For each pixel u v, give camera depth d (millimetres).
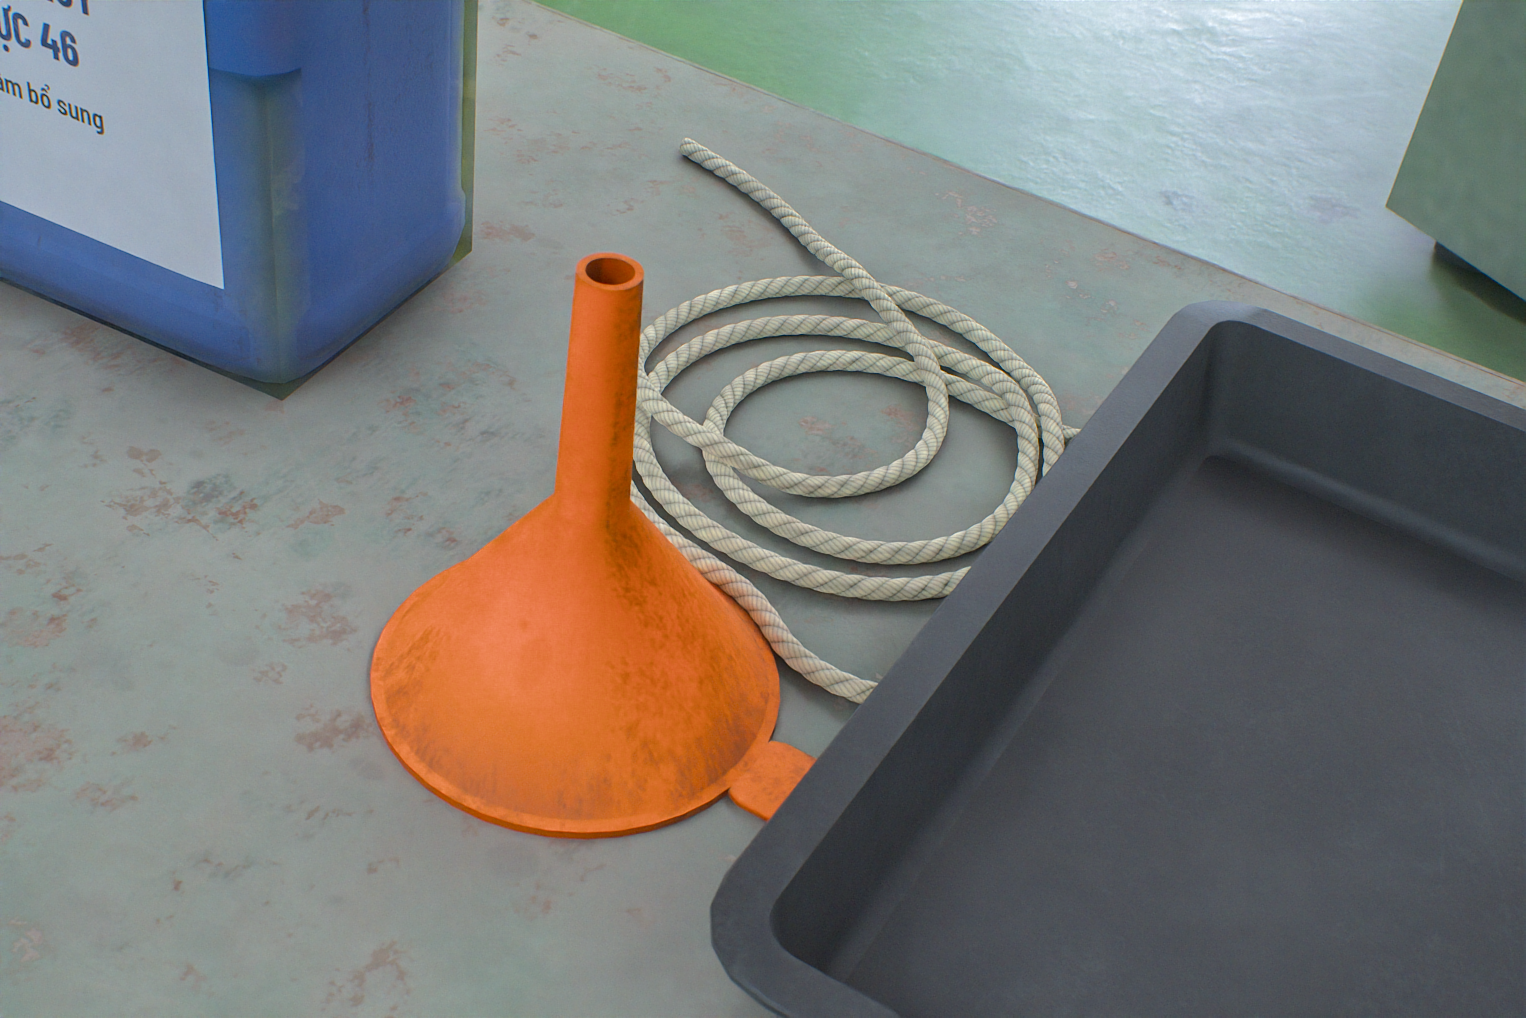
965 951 500
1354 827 551
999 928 507
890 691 504
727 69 1313
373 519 607
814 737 557
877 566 619
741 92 860
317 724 538
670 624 525
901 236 780
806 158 821
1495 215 1164
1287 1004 499
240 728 533
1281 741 575
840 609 601
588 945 491
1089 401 706
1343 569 642
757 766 541
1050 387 709
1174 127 1326
